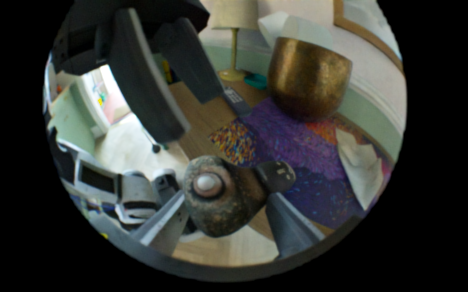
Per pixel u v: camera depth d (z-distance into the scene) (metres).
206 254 0.202
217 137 0.225
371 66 0.121
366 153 0.109
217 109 0.310
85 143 0.513
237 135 0.230
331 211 0.055
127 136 1.042
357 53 0.161
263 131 0.239
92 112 0.759
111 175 0.182
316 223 0.052
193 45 0.060
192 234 0.287
